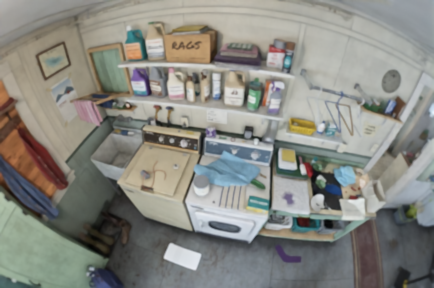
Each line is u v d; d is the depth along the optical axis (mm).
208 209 1402
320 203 1345
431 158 1152
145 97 1448
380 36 755
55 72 1107
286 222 1835
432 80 695
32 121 974
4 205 519
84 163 1715
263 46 1113
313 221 1808
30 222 714
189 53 1057
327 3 766
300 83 1231
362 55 911
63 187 1292
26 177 954
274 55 1007
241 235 1628
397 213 1820
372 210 1186
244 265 1731
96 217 1940
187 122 1739
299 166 1623
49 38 923
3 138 699
